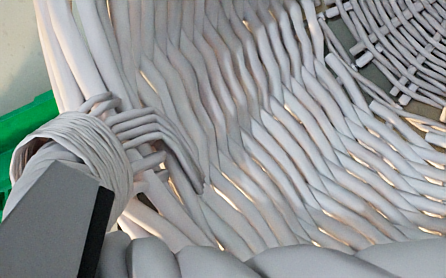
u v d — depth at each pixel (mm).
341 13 367
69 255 51
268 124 308
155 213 195
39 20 185
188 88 248
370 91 384
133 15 211
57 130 154
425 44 370
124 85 191
